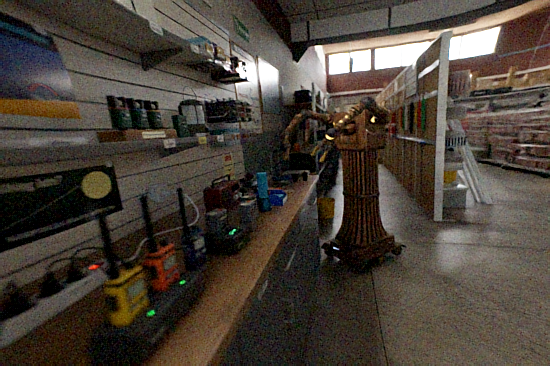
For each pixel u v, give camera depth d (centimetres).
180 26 146.4
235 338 60.8
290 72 443.5
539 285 200.0
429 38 1103.6
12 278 75.0
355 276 216.0
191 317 56.3
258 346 74.9
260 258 79.6
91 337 47.4
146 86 120.7
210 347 48.3
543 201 375.9
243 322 65.3
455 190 362.1
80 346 52.7
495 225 300.6
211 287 66.6
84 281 67.4
